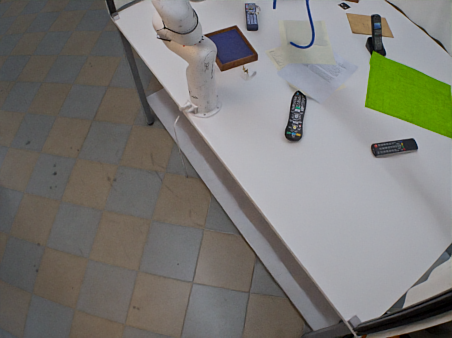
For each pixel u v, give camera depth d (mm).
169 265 1924
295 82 1350
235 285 1863
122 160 2248
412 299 896
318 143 1221
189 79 1146
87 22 2954
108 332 1743
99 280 1884
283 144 1222
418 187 1128
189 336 1736
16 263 1922
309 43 1457
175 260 1937
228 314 1789
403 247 1032
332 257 1031
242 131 1252
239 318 1777
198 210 2074
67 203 2113
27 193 2152
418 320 569
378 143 1198
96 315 1788
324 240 1058
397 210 1092
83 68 2662
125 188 2153
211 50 1040
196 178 2173
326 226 1079
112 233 2017
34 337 1704
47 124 2413
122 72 2615
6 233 2016
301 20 1536
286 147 1216
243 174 1172
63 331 1735
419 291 869
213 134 1249
